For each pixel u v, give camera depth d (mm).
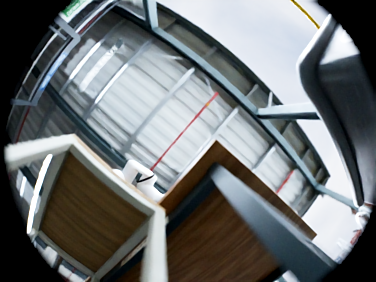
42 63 2737
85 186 380
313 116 1792
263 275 618
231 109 3605
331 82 296
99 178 359
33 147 194
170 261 527
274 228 171
